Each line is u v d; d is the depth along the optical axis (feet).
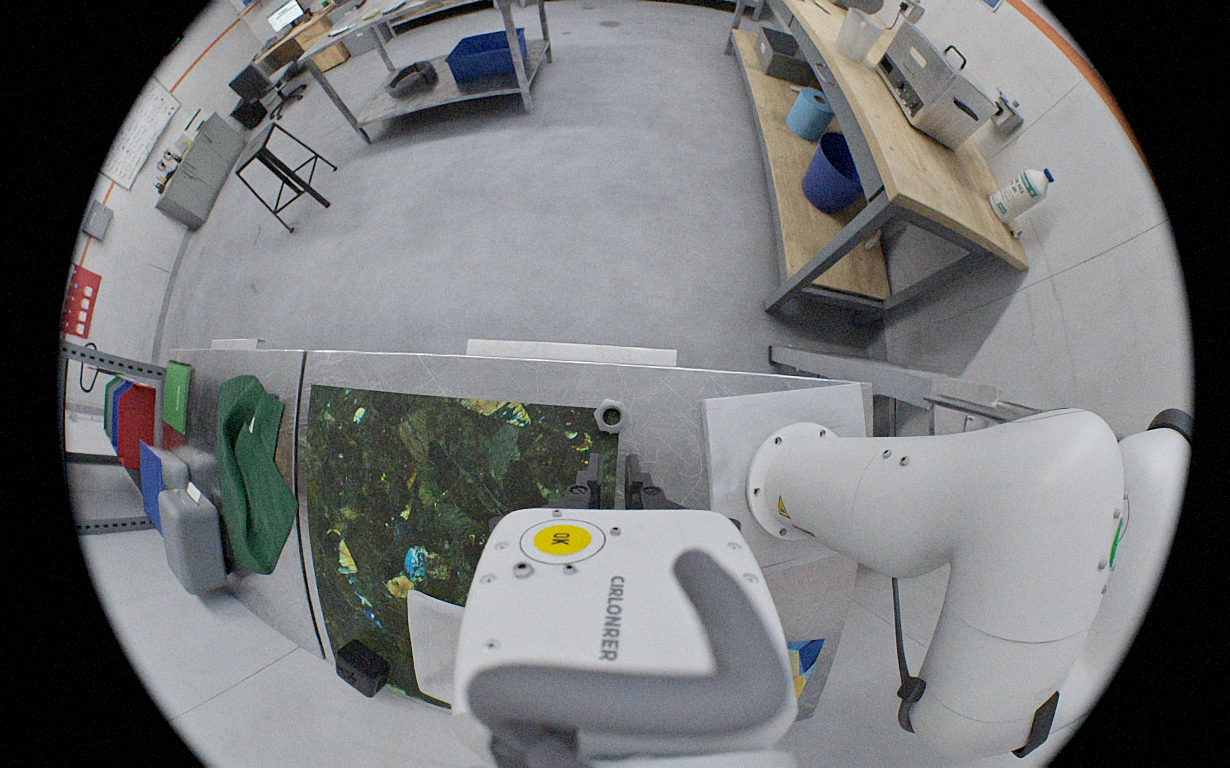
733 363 4.386
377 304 4.375
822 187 3.462
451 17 5.663
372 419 1.121
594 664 0.206
